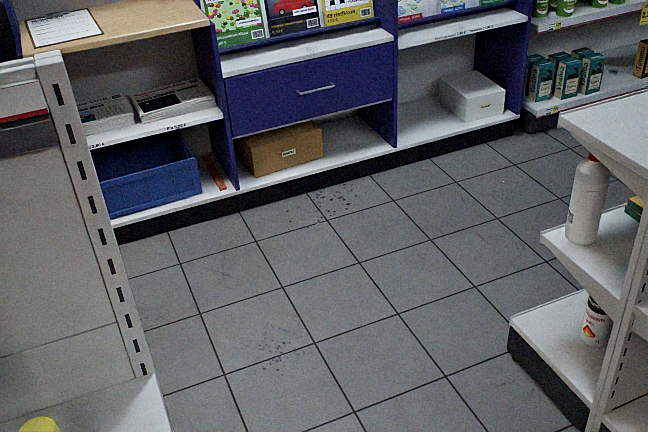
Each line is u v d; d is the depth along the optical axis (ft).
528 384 6.431
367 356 6.848
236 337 7.177
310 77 8.379
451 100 10.235
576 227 5.442
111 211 8.385
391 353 6.862
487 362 6.687
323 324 7.261
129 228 8.578
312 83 8.434
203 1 7.953
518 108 10.041
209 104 8.326
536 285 7.568
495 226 8.513
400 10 8.824
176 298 7.746
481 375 6.557
